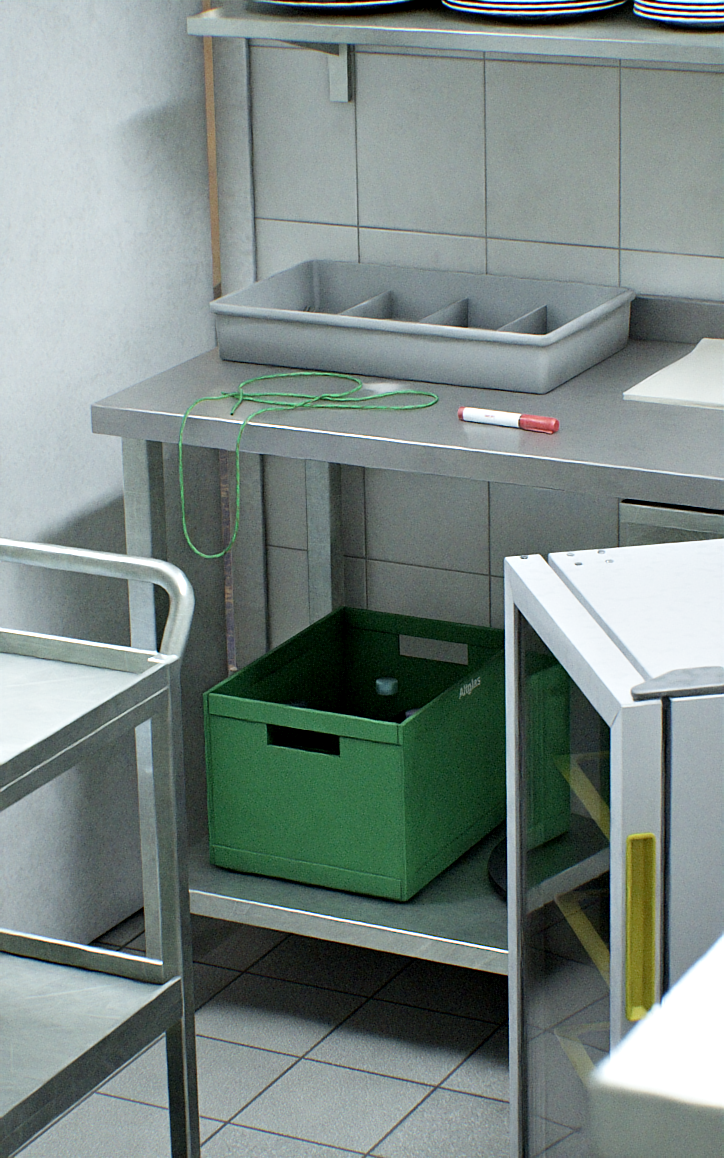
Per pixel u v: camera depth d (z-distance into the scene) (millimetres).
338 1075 4165
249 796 4256
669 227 4272
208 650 4733
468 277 4368
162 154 4435
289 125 4494
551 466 3780
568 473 3772
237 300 4290
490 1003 4359
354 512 4635
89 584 4424
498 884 4189
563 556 3492
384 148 4435
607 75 4248
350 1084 4140
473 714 4309
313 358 4189
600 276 4341
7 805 2919
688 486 3704
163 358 4511
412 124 4404
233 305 4219
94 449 4388
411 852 4180
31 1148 3994
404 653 4668
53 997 3275
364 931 4145
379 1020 4317
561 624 3275
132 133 4362
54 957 3352
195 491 4638
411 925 4134
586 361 4155
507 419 3903
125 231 4380
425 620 4507
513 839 3570
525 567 3458
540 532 4503
